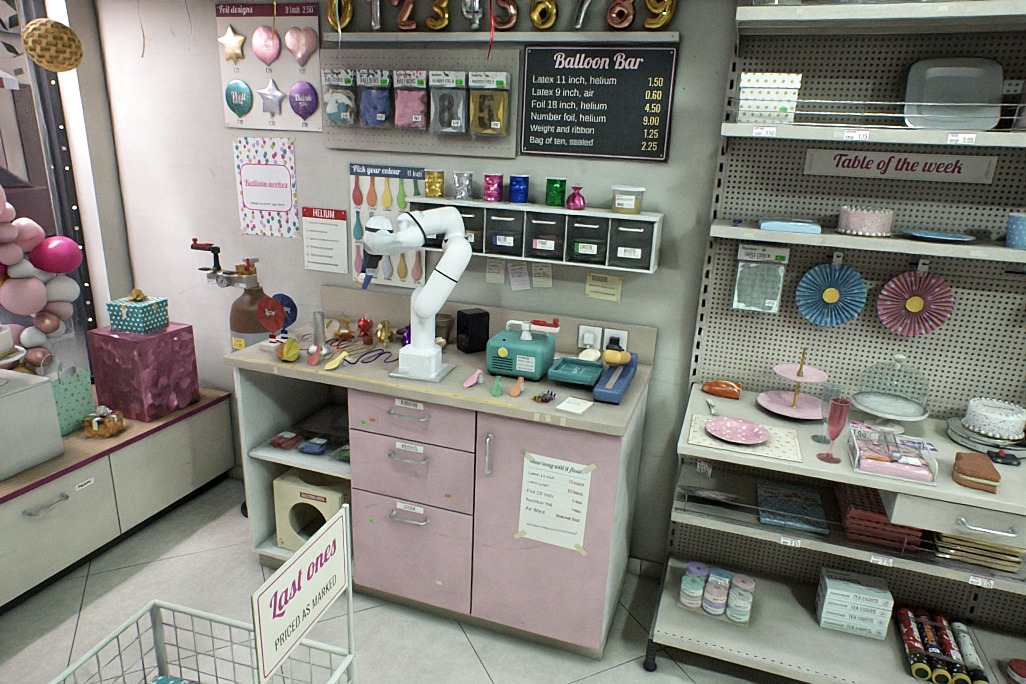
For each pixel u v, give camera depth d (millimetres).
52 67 2309
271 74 2585
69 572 2501
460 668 2139
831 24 1689
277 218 2763
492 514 2105
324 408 2830
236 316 2661
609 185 2288
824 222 2038
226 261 2911
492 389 2051
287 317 2395
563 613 2119
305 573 964
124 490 2615
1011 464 1789
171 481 2839
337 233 2685
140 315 2694
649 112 2169
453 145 2413
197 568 2563
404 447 2146
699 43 2080
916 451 1777
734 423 1942
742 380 2250
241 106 2659
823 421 2020
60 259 2614
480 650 2220
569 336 2461
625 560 2528
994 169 1859
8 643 2164
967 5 1509
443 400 2024
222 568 2571
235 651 2165
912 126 1743
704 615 2187
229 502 3028
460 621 2346
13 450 2275
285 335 2415
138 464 2662
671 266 2293
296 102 2575
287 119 2615
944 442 1909
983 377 2010
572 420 1902
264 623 877
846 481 1693
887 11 1559
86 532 2480
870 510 1937
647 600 2505
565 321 2450
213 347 3069
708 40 2069
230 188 2801
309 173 2658
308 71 2531
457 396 2015
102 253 2961
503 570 2150
